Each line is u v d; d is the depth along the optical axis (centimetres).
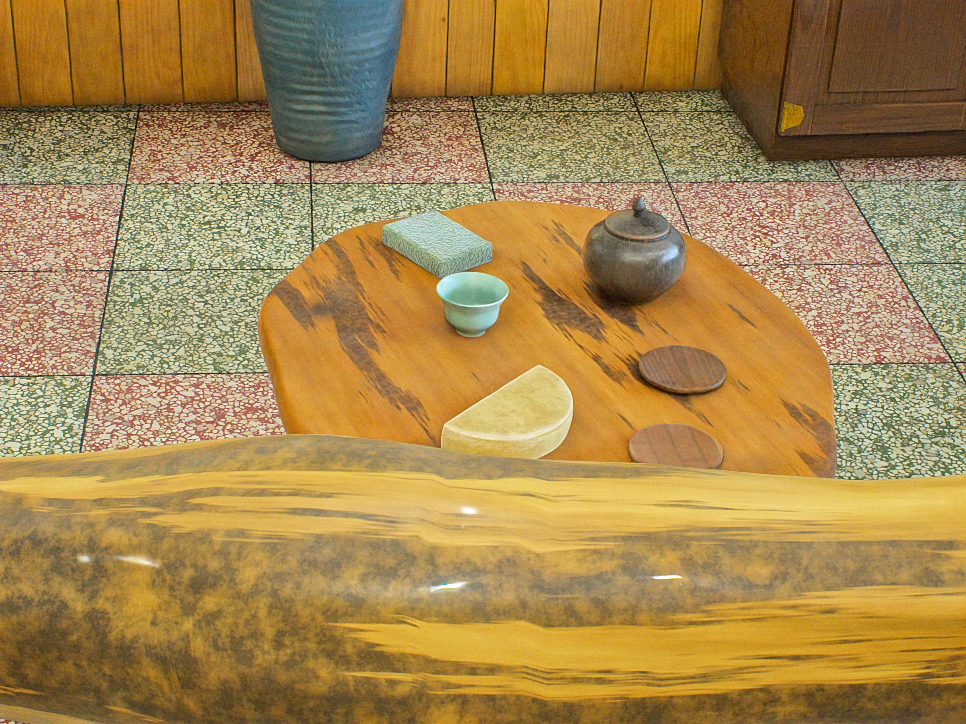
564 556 47.8
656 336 171.8
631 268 172.3
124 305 261.8
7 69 317.3
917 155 318.4
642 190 302.3
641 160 312.7
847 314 268.3
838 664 48.3
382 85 302.1
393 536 48.6
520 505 48.7
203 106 325.0
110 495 51.4
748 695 48.5
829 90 302.3
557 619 47.6
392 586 48.1
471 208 193.9
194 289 266.8
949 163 316.7
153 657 49.6
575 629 47.6
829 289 274.8
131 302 262.7
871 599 48.0
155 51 319.9
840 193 304.4
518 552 47.9
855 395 248.6
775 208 298.4
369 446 51.3
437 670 48.1
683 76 338.9
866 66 301.0
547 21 329.4
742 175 309.0
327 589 48.3
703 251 187.4
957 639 48.4
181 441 232.2
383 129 319.6
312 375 163.2
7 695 51.9
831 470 154.4
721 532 48.4
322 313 173.0
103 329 255.7
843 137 314.1
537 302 176.6
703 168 310.8
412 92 331.7
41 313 258.9
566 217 192.9
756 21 313.4
